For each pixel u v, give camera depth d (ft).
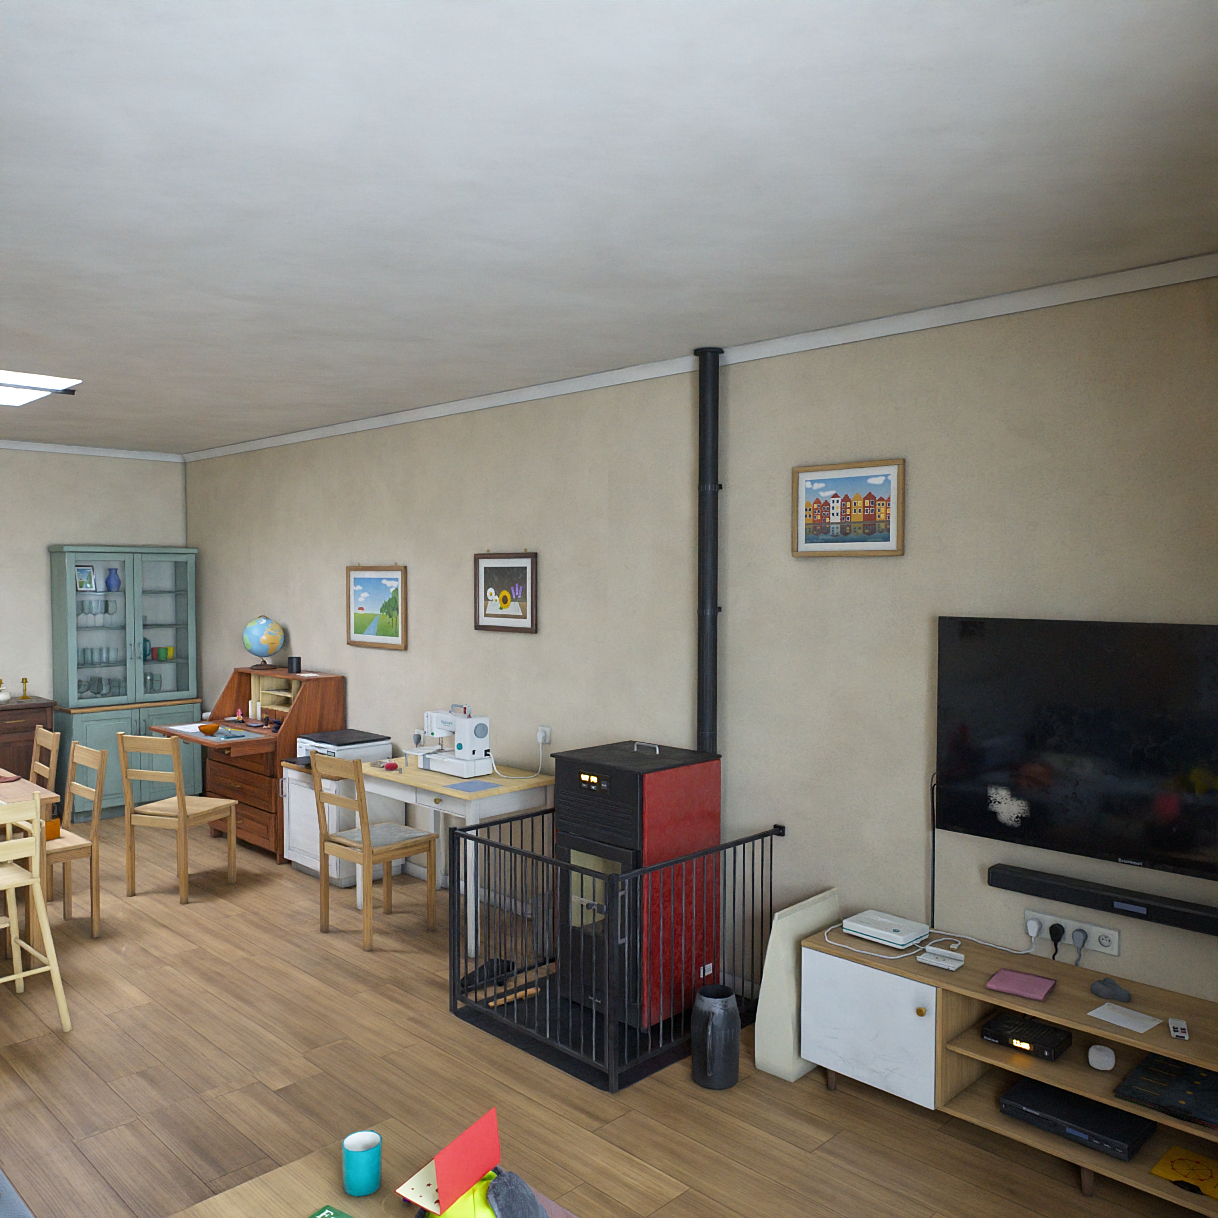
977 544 11.218
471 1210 6.066
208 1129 10.340
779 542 13.064
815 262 9.717
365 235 8.966
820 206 8.238
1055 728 10.325
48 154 7.244
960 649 11.013
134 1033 12.493
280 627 21.963
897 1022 10.339
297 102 6.437
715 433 13.460
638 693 14.878
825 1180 9.489
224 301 11.150
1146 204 8.180
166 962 14.774
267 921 16.523
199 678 25.437
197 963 14.739
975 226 8.704
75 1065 11.678
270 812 19.767
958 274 10.096
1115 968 10.318
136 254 9.512
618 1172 9.610
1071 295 10.407
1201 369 9.633
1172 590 9.858
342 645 20.622
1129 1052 9.893
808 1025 11.098
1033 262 9.704
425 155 7.249
